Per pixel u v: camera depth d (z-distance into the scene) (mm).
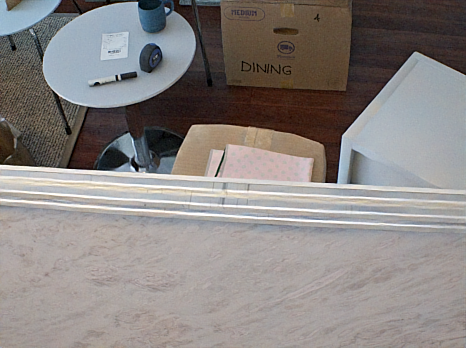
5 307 1053
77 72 1964
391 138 1485
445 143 1466
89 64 1982
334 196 696
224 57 2575
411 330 945
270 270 848
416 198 686
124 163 2442
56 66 1988
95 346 1127
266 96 2642
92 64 1981
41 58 2353
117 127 2591
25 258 906
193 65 2777
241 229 782
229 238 800
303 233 774
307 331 978
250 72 2619
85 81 1937
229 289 900
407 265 805
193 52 1982
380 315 916
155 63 1937
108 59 1987
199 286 903
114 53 2002
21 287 982
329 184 705
